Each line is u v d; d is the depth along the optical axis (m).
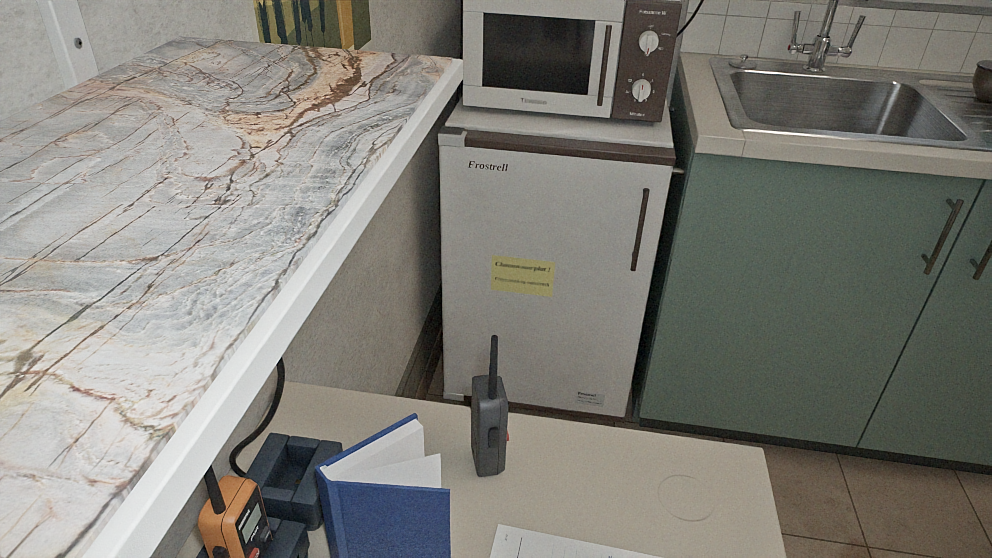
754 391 1.666
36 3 0.472
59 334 0.266
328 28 0.975
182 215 0.346
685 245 1.473
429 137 1.657
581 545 0.737
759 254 1.457
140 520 0.202
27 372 0.247
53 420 0.229
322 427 0.870
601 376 1.736
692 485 0.811
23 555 0.187
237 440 0.845
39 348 0.258
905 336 1.511
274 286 0.297
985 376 1.535
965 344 1.497
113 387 0.242
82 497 0.203
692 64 1.703
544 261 1.570
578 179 1.442
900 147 1.292
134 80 0.515
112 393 0.240
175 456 0.221
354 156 0.413
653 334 1.649
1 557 0.186
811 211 1.384
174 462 0.219
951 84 1.631
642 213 1.414
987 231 1.347
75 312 0.278
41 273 0.300
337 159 0.408
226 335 0.268
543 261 1.570
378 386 1.460
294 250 0.322
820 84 1.656
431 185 1.738
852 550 1.584
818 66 1.662
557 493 0.796
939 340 1.502
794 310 1.520
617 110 1.487
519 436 0.868
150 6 0.590
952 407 1.597
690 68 1.675
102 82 0.509
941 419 1.621
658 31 1.383
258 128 0.445
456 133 1.439
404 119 0.466
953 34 1.668
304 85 0.518
